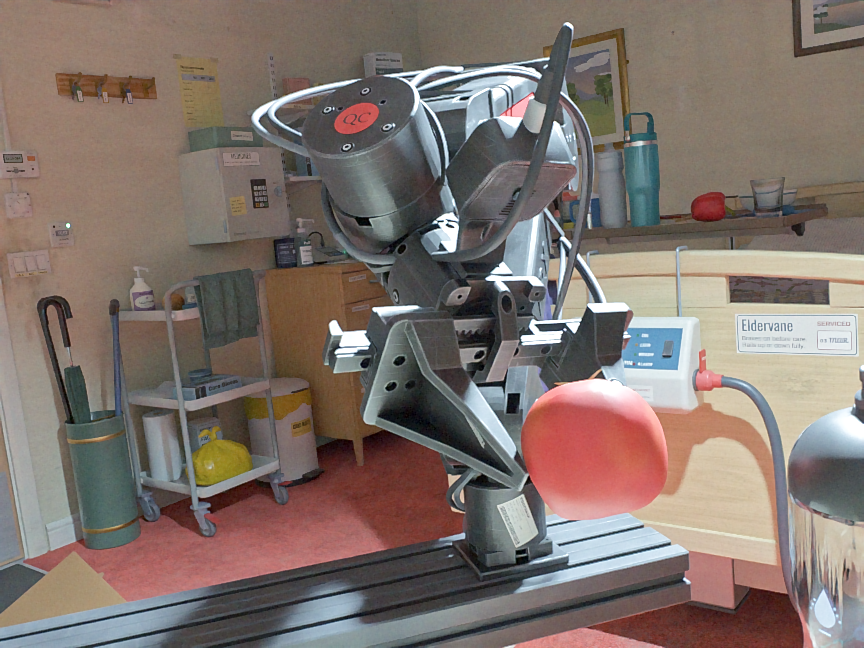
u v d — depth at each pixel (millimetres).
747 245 3472
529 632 591
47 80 2922
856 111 3322
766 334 1541
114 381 2934
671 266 1622
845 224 3103
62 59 2964
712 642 1936
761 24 3482
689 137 3745
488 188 377
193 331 3415
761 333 1546
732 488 1630
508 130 370
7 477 2827
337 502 3153
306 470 3424
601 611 606
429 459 3583
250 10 3629
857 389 1461
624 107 3883
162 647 553
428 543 684
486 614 580
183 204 3371
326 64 3995
